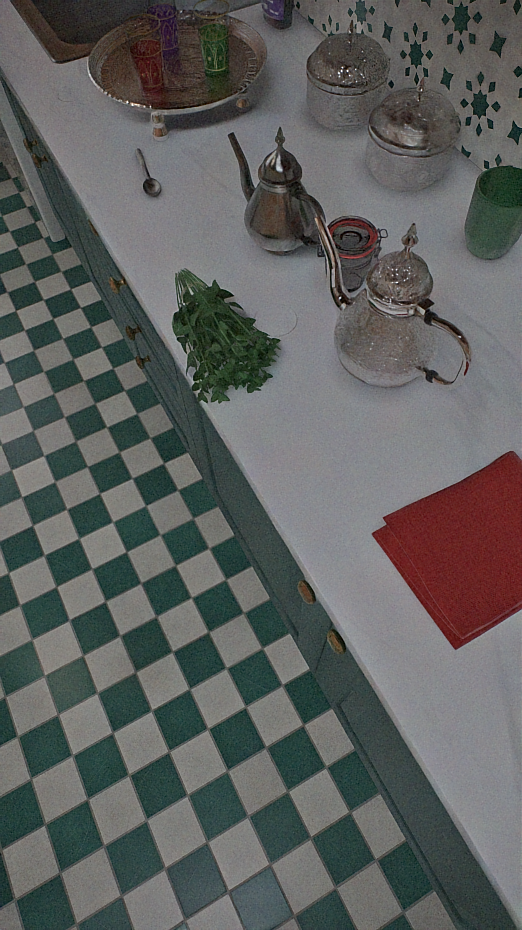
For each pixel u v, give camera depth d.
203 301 0.737
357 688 0.914
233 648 1.437
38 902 1.206
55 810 1.284
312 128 0.975
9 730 1.363
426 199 0.883
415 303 0.602
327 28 1.093
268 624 1.462
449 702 0.550
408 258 0.582
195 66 0.977
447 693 0.553
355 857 1.228
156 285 0.815
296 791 1.288
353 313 0.655
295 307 0.788
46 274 2.064
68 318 1.964
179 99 0.934
